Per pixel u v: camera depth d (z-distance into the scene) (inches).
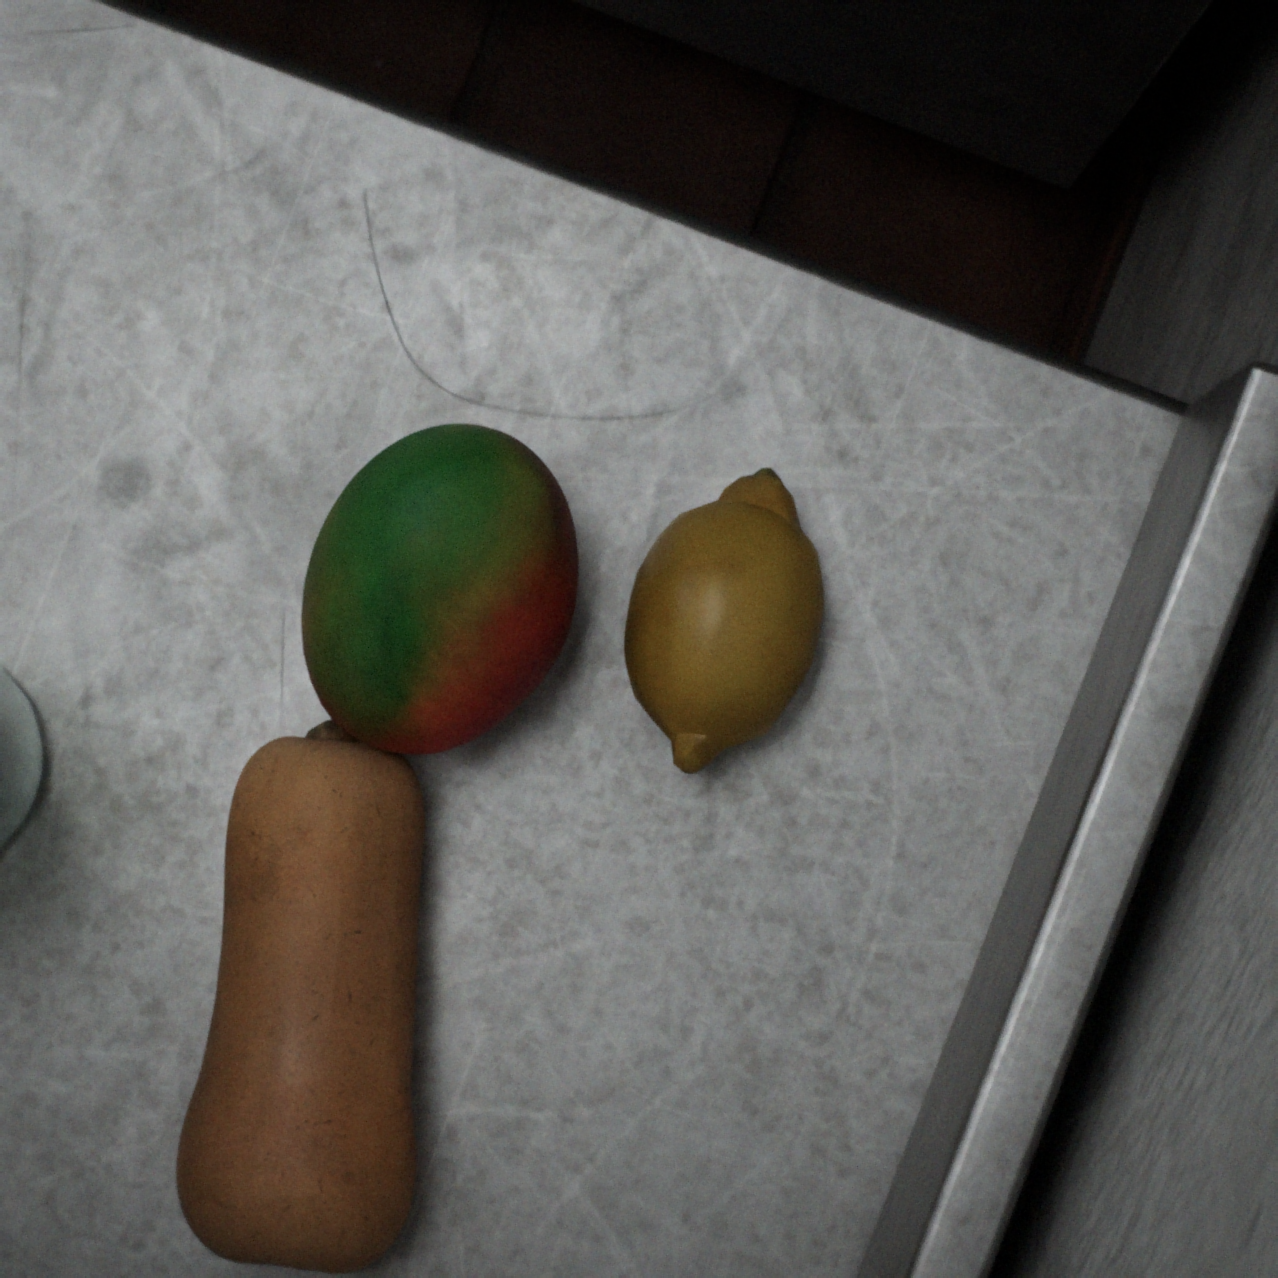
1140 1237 28.79
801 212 72.37
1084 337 66.35
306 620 35.34
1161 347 53.41
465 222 37.54
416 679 34.74
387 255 37.52
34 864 37.29
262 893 35.51
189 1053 37.21
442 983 37.24
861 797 37.32
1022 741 37.34
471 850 37.29
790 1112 37.19
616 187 37.69
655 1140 37.18
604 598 37.39
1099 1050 34.37
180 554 37.41
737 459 37.44
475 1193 37.16
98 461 37.44
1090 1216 31.42
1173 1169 28.51
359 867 35.52
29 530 37.41
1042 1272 32.79
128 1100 37.20
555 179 37.56
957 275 72.32
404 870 35.90
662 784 37.32
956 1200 33.24
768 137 72.42
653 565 35.99
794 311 37.50
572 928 37.26
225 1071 35.40
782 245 72.34
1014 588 37.40
